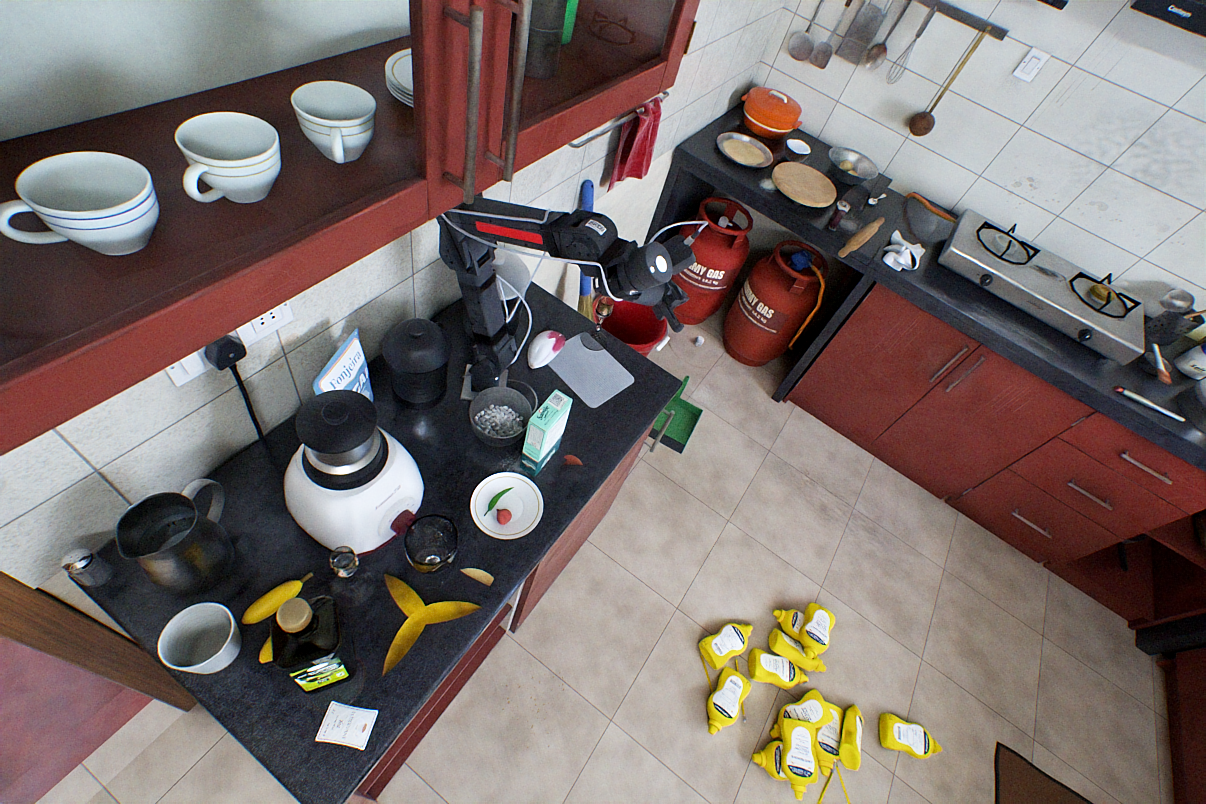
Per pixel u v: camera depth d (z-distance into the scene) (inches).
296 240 19.57
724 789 64.58
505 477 44.53
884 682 76.03
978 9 73.95
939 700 76.31
